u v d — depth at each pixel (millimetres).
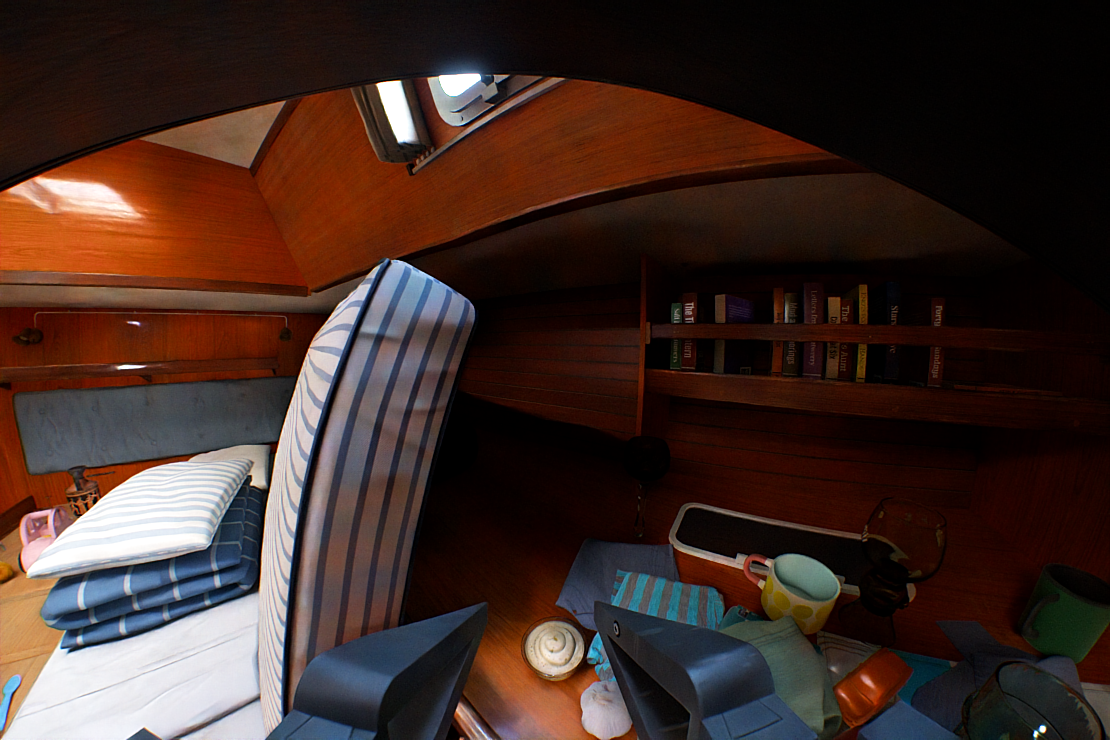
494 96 270
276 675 109
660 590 289
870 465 438
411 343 208
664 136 252
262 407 1077
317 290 770
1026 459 187
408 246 523
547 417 918
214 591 302
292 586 128
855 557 287
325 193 510
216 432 882
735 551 367
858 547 308
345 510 163
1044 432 161
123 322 542
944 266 323
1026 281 196
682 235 440
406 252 532
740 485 587
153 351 660
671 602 270
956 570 192
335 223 556
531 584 324
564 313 924
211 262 513
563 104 270
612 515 502
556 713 158
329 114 382
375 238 541
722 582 308
